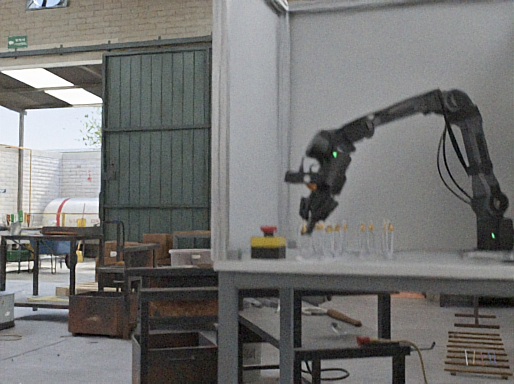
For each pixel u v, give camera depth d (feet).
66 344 16.470
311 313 10.315
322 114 6.809
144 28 29.735
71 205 48.182
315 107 6.834
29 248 38.313
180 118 28.630
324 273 4.751
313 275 4.802
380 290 4.658
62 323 19.675
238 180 5.588
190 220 28.291
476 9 6.407
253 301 11.931
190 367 10.814
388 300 8.091
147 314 10.363
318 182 4.986
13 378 13.031
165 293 7.422
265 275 4.908
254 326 9.417
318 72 6.840
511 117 6.272
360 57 6.719
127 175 29.237
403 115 5.389
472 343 16.451
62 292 25.222
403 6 6.614
